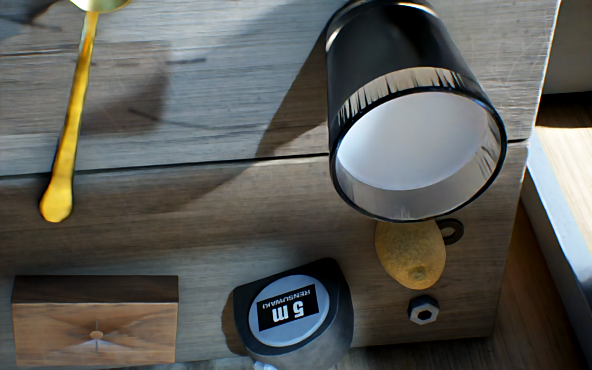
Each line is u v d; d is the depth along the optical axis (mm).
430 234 592
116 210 597
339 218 622
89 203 591
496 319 735
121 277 633
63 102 541
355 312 683
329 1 516
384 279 664
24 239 605
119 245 617
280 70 542
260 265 642
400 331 702
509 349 714
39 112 544
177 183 588
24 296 612
